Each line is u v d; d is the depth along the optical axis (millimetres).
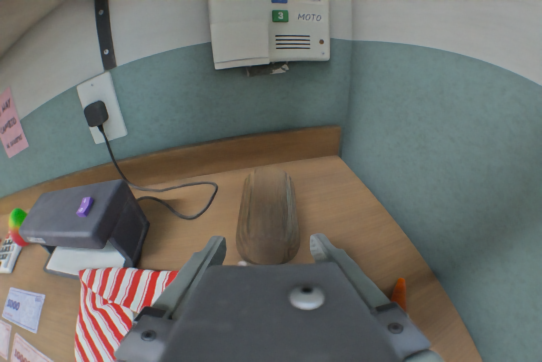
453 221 155
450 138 150
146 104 269
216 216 267
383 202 288
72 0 118
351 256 203
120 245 171
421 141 193
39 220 136
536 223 54
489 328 76
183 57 244
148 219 263
